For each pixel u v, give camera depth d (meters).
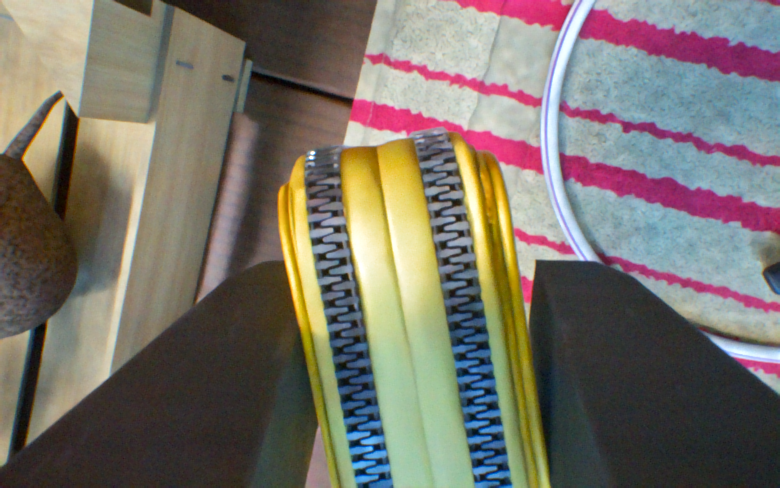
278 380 0.076
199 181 0.242
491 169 0.085
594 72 0.244
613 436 0.067
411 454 0.085
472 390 0.083
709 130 0.242
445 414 0.084
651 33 0.239
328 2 0.256
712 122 0.242
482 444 0.085
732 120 0.240
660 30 0.238
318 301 0.083
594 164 0.250
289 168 0.272
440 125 0.256
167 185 0.218
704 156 0.244
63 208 0.291
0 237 0.231
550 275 0.096
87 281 0.285
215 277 0.286
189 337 0.085
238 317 0.089
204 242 0.265
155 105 0.197
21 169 0.247
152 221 0.215
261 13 0.261
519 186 0.256
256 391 0.075
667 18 0.237
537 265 0.098
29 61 0.269
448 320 0.081
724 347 0.250
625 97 0.244
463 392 0.083
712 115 0.241
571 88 0.246
